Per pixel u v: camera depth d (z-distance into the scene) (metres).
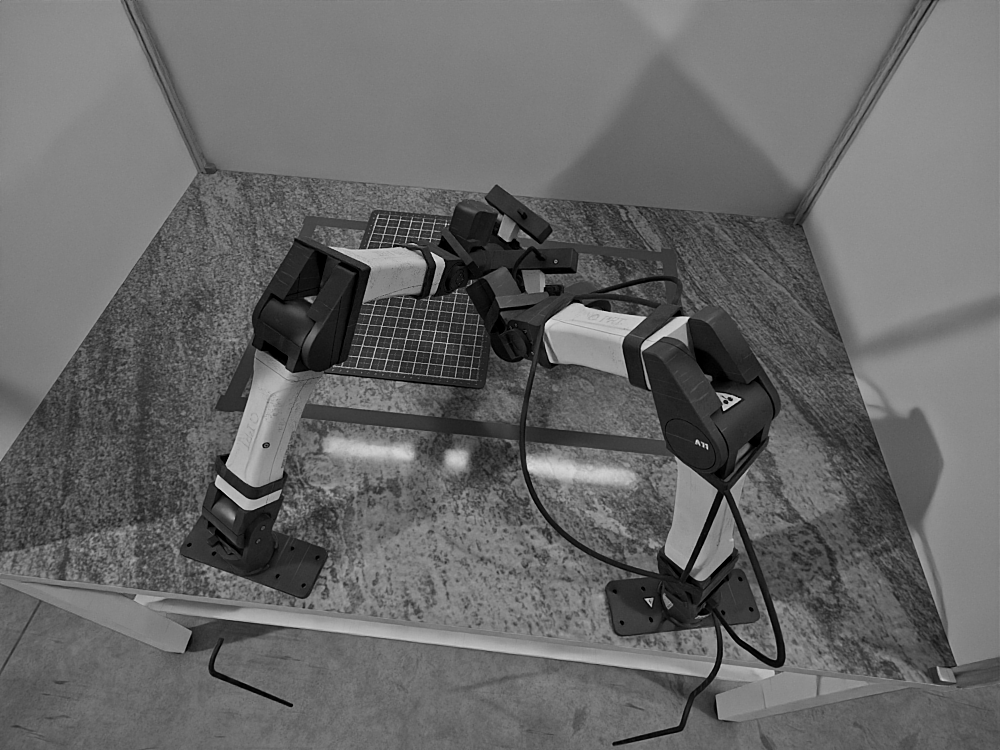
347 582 0.780
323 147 1.249
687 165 1.192
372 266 0.650
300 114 1.191
